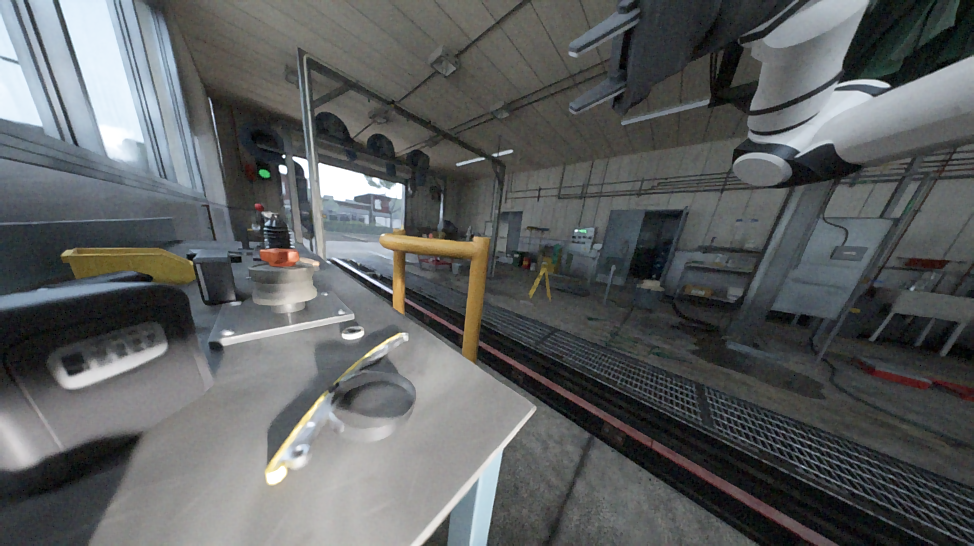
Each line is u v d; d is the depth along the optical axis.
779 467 0.969
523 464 0.966
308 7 2.406
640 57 0.219
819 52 0.244
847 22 0.224
